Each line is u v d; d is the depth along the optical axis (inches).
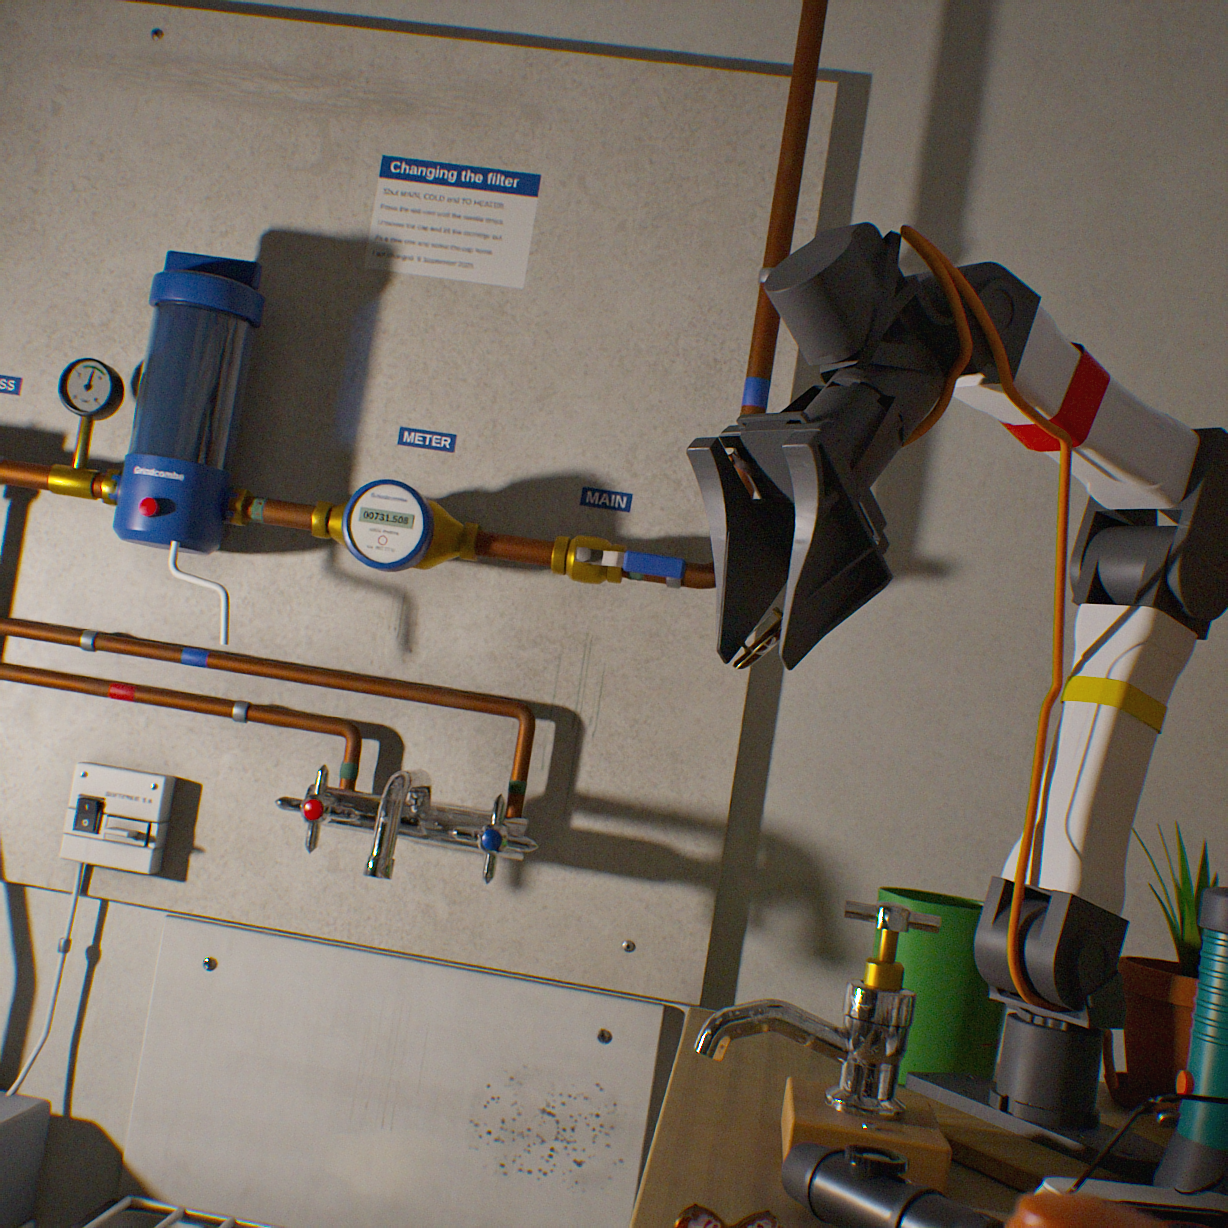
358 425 59.17
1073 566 44.87
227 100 60.70
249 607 59.02
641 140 58.97
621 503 57.93
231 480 59.48
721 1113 40.87
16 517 60.20
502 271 59.07
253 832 58.33
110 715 59.22
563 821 57.24
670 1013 57.01
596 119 59.20
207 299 55.49
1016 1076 41.85
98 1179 58.58
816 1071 48.19
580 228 58.93
